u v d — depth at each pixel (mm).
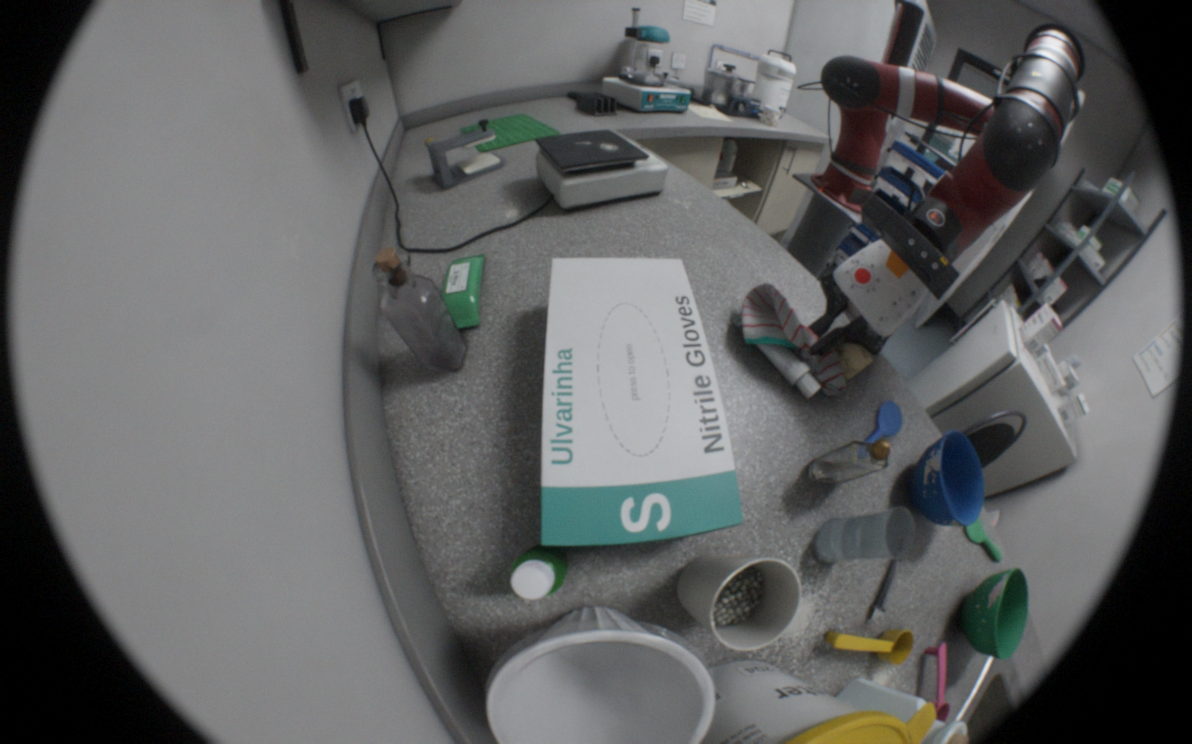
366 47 406
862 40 761
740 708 51
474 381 275
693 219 462
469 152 642
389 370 273
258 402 91
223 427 60
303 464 108
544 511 149
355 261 297
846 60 326
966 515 98
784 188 1432
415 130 845
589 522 146
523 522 194
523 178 536
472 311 311
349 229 302
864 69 303
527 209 464
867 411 247
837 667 72
